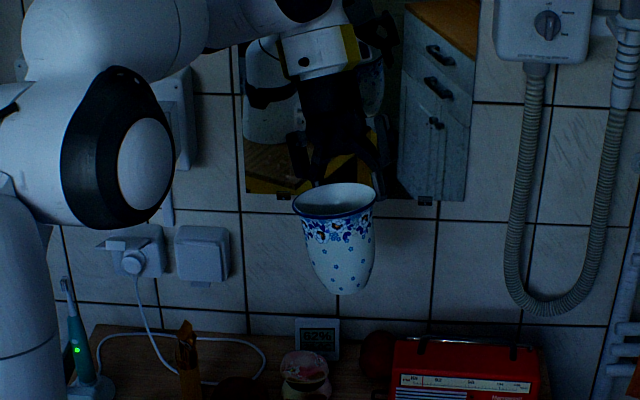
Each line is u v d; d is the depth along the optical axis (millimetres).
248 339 1450
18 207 577
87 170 565
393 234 1339
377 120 1001
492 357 1234
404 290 1394
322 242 992
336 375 1372
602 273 1348
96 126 569
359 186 1044
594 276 1260
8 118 595
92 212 582
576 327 1410
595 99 1193
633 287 1265
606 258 1333
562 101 1199
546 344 1433
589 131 1221
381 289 1396
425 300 1401
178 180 1317
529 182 1211
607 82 1178
